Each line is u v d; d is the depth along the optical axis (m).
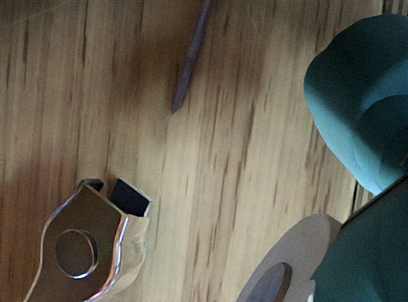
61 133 0.270
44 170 0.274
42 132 0.273
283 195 0.243
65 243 0.251
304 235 0.082
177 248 0.259
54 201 0.275
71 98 0.267
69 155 0.270
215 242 0.254
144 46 0.254
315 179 0.238
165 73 0.252
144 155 0.259
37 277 0.258
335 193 0.237
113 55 0.258
